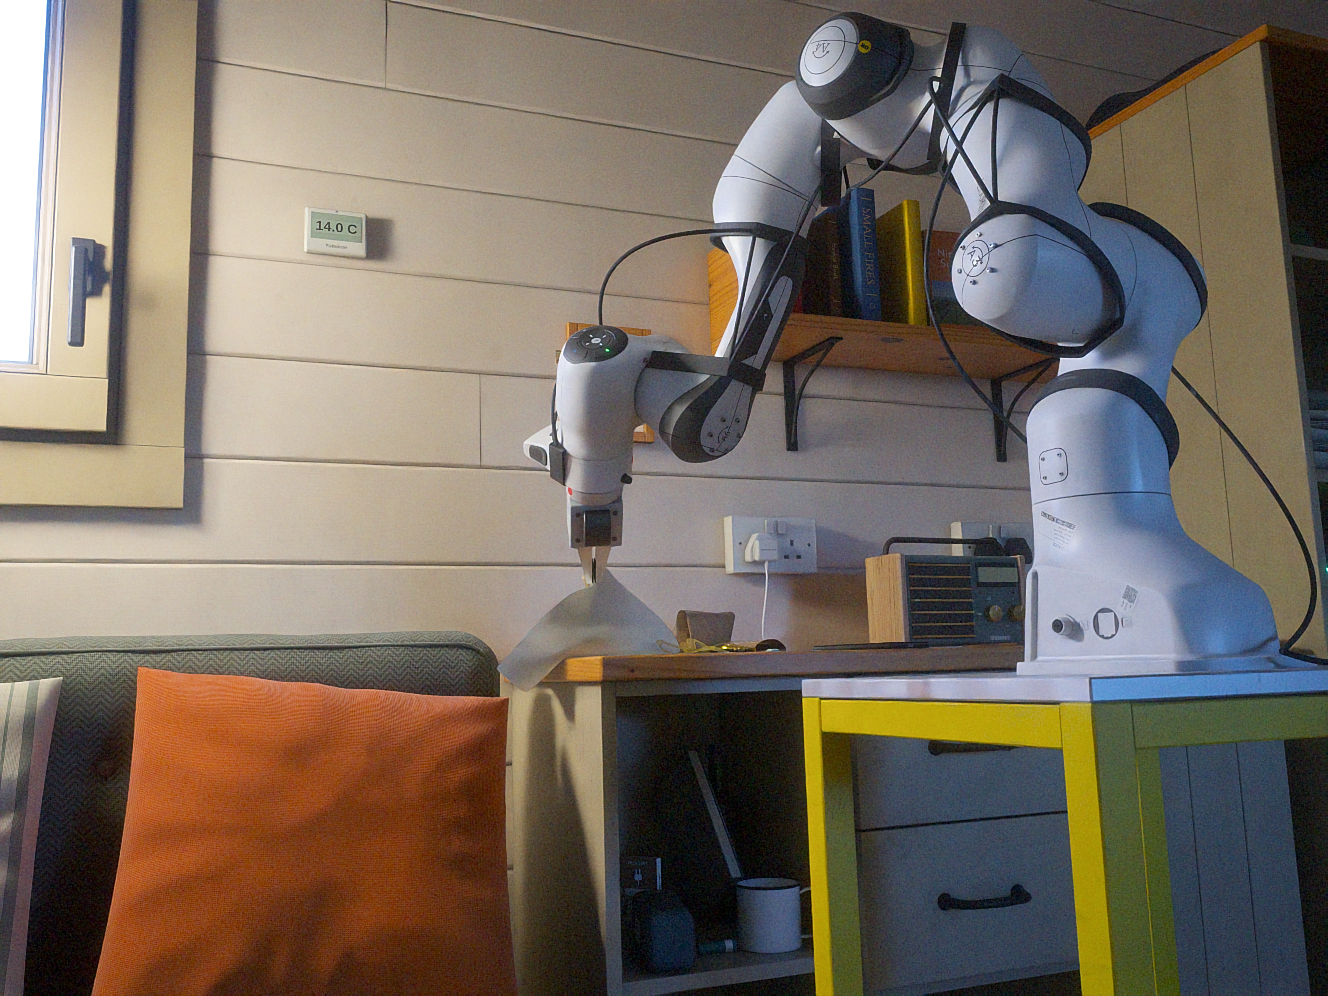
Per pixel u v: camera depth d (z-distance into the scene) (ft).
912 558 5.668
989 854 4.845
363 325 5.513
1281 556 5.822
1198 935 5.201
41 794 3.856
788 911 4.699
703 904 5.177
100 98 5.095
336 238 5.469
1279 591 5.827
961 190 3.574
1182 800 5.279
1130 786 2.368
